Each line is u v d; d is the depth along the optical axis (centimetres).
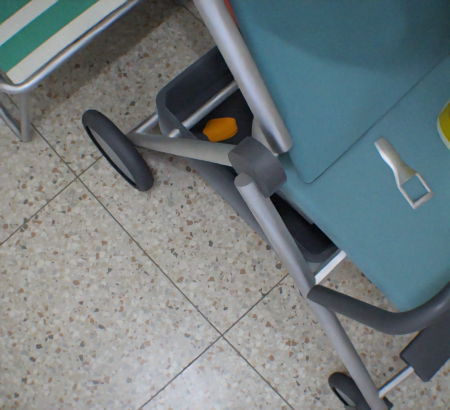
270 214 66.7
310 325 115.3
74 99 126.4
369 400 90.7
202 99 109.2
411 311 57.3
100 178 122.0
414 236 74.8
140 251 118.4
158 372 112.4
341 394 108.1
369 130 78.4
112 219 119.9
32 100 126.3
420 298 72.8
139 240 118.9
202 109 98.3
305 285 73.5
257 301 116.3
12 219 119.5
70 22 106.4
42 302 115.3
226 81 110.3
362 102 73.1
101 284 116.5
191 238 119.3
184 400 111.1
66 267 117.2
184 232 119.5
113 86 127.3
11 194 120.8
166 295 116.3
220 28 55.2
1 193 120.8
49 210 120.1
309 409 111.1
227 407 111.0
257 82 59.5
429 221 75.4
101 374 112.0
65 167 122.5
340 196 76.0
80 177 122.0
